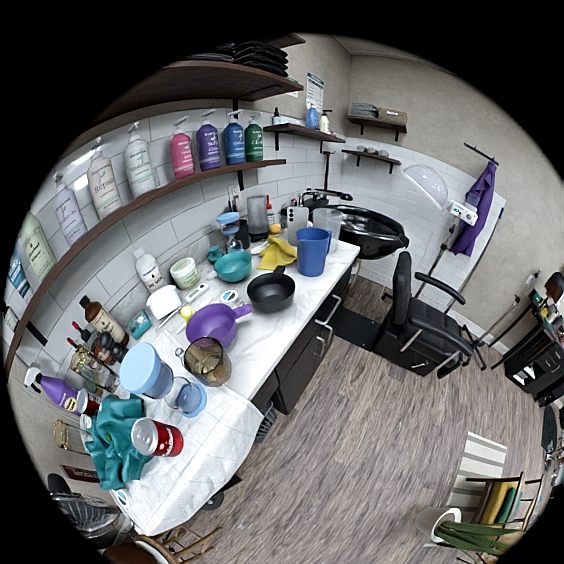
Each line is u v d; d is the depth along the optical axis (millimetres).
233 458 322
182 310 355
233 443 314
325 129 582
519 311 957
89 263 219
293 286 437
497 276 990
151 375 167
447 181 770
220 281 524
